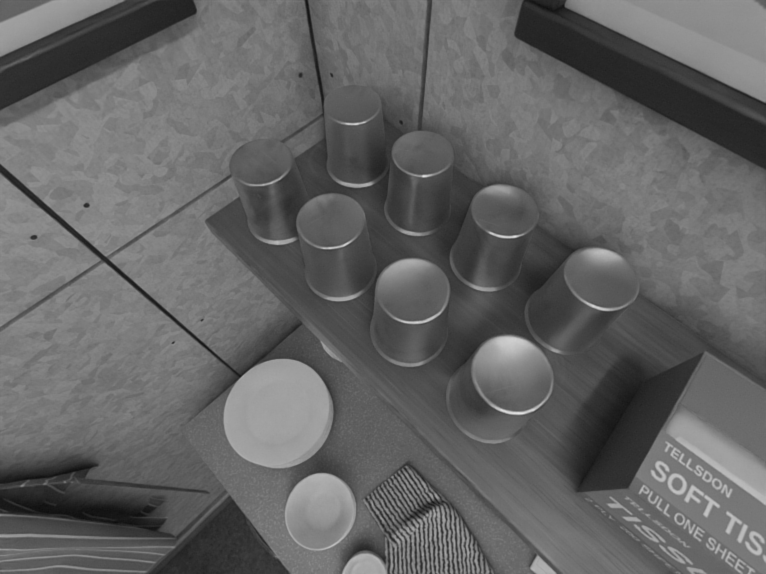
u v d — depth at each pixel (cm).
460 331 40.8
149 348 69.4
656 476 27.1
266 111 56.2
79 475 72.3
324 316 41.5
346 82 55.3
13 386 54.5
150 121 45.7
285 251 44.9
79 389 63.6
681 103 26.9
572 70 32.8
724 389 29.7
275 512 78.8
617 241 40.6
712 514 26.1
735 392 29.6
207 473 124.0
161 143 48.2
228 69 48.5
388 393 38.0
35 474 68.5
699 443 29.9
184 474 112.3
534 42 31.2
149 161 48.5
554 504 34.0
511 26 34.0
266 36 49.3
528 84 36.3
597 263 34.5
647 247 38.5
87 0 34.6
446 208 44.7
